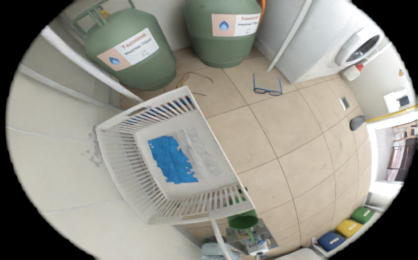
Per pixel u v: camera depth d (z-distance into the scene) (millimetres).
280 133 513
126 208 253
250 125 527
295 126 516
